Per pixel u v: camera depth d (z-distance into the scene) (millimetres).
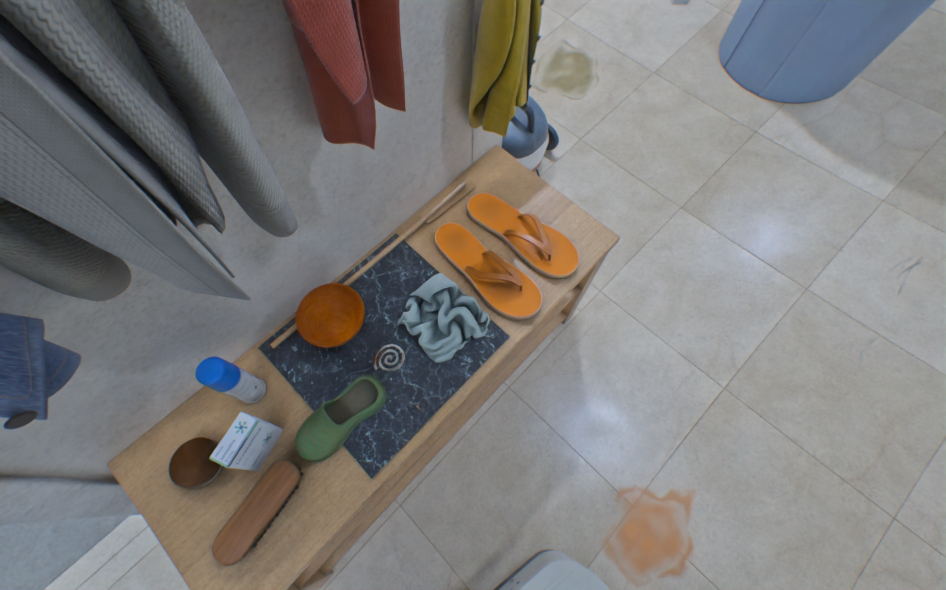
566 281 926
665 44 1808
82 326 597
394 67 593
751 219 1502
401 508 1183
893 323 1362
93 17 310
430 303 884
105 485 829
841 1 1379
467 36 760
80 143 290
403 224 984
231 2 475
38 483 713
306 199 728
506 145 1400
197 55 338
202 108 373
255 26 505
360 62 459
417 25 667
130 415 773
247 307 799
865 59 1536
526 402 1282
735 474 1209
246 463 745
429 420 822
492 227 962
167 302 665
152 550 1163
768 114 1665
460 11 713
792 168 1574
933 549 1152
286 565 742
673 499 1186
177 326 711
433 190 1000
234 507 775
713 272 1431
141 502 782
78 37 295
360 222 876
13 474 686
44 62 315
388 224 955
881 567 1137
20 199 339
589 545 1148
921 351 1331
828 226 1487
